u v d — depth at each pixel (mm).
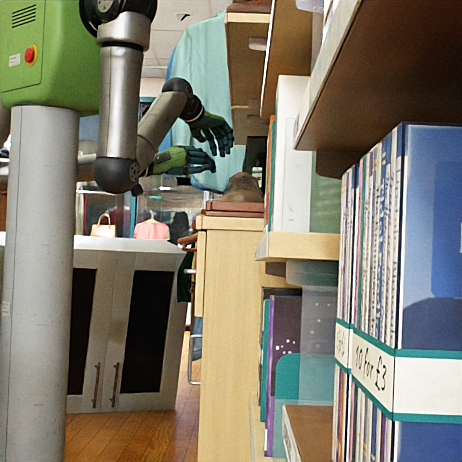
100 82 2000
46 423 2063
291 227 1196
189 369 2461
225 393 1913
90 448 3592
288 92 1205
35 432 2052
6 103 2156
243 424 1911
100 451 3544
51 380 2071
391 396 403
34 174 2067
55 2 2016
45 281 2065
